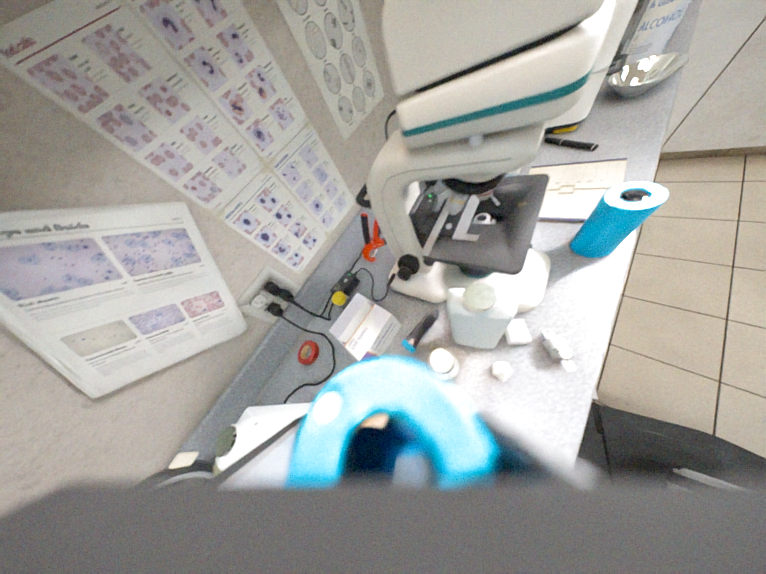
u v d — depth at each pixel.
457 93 0.141
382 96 0.529
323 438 0.056
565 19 0.098
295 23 0.339
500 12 0.105
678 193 1.075
